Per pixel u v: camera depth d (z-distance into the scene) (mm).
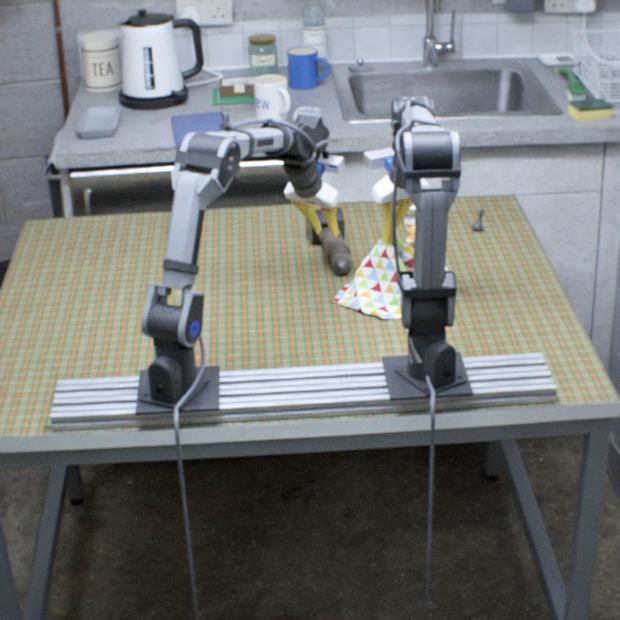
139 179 2926
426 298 2041
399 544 3004
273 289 2497
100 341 2330
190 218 2004
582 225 3101
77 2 3308
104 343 2323
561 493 3160
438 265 1974
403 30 3399
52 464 2091
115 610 2813
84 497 3206
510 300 2427
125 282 2546
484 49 3438
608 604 2773
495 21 3401
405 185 1901
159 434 2063
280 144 2221
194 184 1997
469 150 2989
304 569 2932
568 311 2380
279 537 3043
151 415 2059
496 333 2313
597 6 3405
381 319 2374
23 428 2072
